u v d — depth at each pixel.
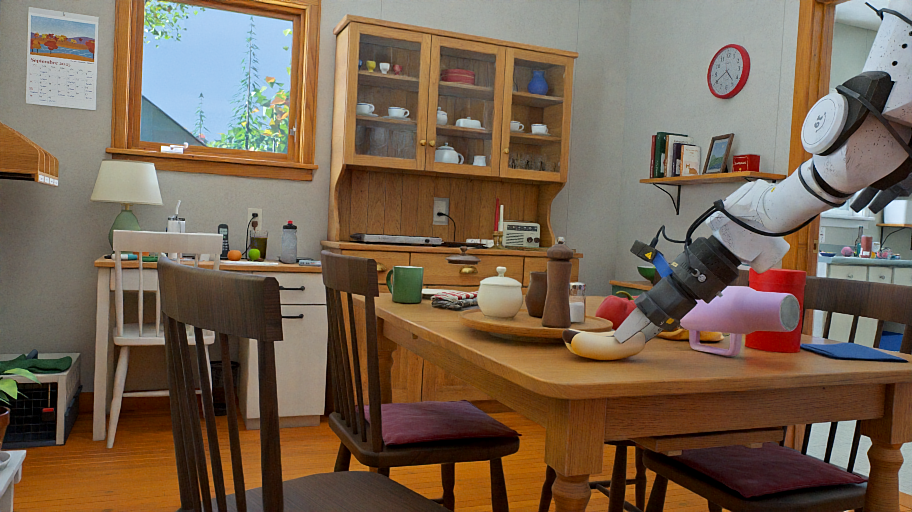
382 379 2.024
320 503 1.264
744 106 3.467
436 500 2.014
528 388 1.017
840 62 5.061
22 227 3.193
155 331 3.017
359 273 1.529
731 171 3.533
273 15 3.666
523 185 4.111
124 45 3.296
